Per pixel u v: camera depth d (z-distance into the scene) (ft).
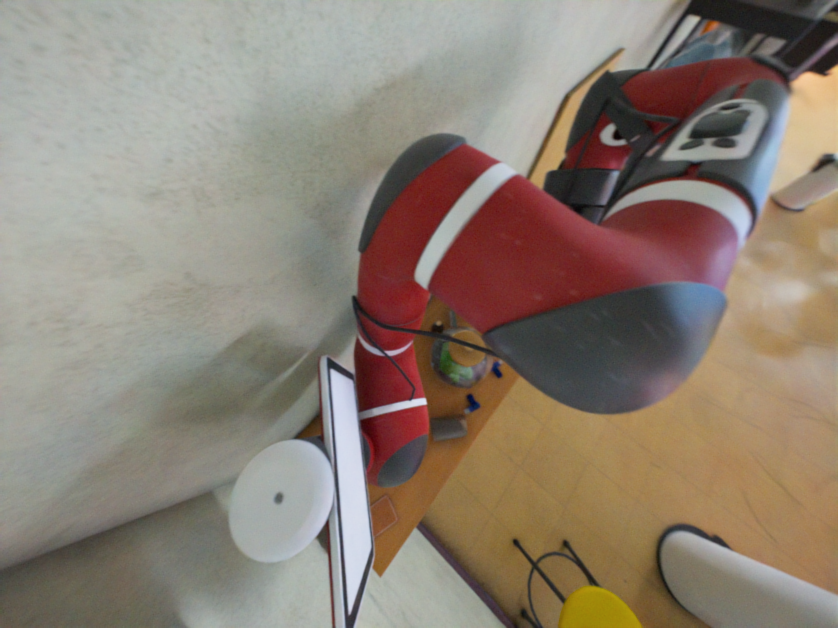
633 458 5.023
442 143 0.480
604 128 1.173
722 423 5.315
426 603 2.667
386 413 1.407
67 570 0.968
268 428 1.835
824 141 9.493
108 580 1.030
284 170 0.746
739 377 5.727
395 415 1.404
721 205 0.536
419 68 0.886
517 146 2.136
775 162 0.642
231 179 0.655
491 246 0.449
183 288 0.736
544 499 4.722
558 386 0.472
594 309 0.404
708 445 5.138
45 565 0.938
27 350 0.559
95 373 0.697
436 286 0.550
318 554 2.043
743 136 0.623
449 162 0.475
